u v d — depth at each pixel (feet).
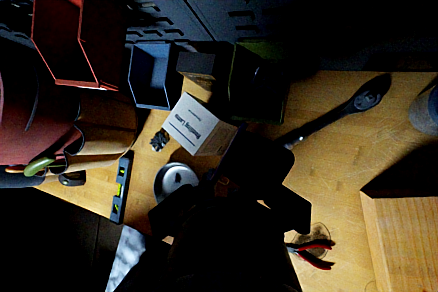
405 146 1.362
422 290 1.110
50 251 7.742
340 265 1.501
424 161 1.328
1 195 8.951
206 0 0.978
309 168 1.578
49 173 1.678
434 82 1.312
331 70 1.514
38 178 2.357
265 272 0.285
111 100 1.807
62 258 7.483
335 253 1.512
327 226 1.531
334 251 1.514
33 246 8.133
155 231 0.567
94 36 0.969
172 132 1.429
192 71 1.371
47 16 1.074
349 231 1.479
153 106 1.666
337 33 1.062
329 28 1.032
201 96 1.927
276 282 0.234
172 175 2.000
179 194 0.652
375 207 1.186
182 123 1.398
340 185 1.500
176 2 1.033
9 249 7.050
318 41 1.128
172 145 2.047
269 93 1.433
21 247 7.349
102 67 1.032
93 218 6.895
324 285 1.540
